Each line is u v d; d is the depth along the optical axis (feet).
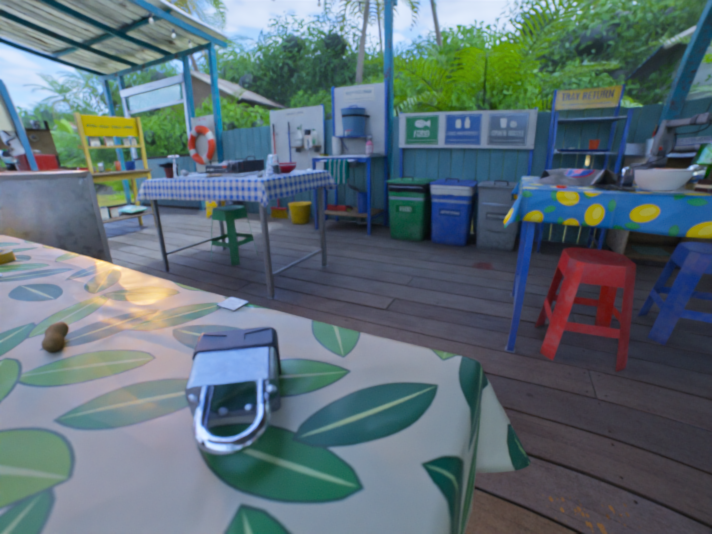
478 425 0.704
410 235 10.578
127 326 0.898
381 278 7.634
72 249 4.003
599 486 2.721
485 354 4.675
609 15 40.258
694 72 7.627
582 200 3.650
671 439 3.169
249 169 7.423
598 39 39.732
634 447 3.071
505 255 9.038
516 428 3.345
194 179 6.803
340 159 10.740
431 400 0.616
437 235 10.154
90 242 4.140
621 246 7.989
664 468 2.886
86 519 0.410
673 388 3.835
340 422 0.571
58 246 3.889
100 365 0.722
